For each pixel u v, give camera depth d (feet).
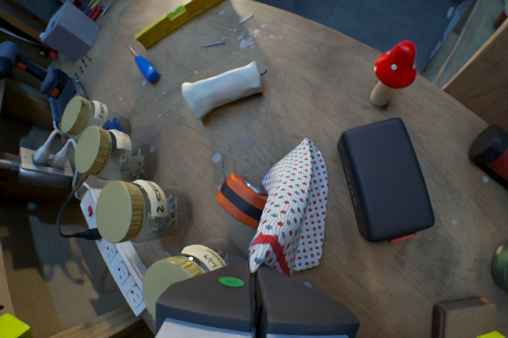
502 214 0.497
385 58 0.541
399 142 0.558
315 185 0.765
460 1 2.984
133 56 1.402
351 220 0.707
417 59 3.245
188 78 1.124
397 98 0.731
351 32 3.833
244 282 0.217
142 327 1.126
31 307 0.711
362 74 0.801
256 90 0.889
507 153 0.435
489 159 0.486
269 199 0.495
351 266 0.670
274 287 0.211
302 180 0.542
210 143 0.976
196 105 0.879
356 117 0.776
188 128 1.041
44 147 1.018
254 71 0.822
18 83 2.040
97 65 1.612
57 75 1.670
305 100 0.864
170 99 1.135
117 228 0.603
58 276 0.976
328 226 0.731
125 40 1.526
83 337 0.618
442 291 0.530
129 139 0.900
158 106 1.158
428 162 0.646
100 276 1.234
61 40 1.560
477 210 0.541
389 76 0.545
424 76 1.875
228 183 0.669
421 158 0.658
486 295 0.459
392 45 3.473
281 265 0.381
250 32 1.053
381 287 0.615
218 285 0.196
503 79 0.472
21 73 2.066
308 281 0.708
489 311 0.394
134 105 1.245
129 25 1.581
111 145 0.791
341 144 0.662
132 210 0.602
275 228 0.361
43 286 0.850
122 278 0.868
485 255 0.495
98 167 0.757
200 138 1.001
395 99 0.733
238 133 0.937
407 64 0.487
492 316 0.385
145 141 1.132
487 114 0.629
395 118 0.580
